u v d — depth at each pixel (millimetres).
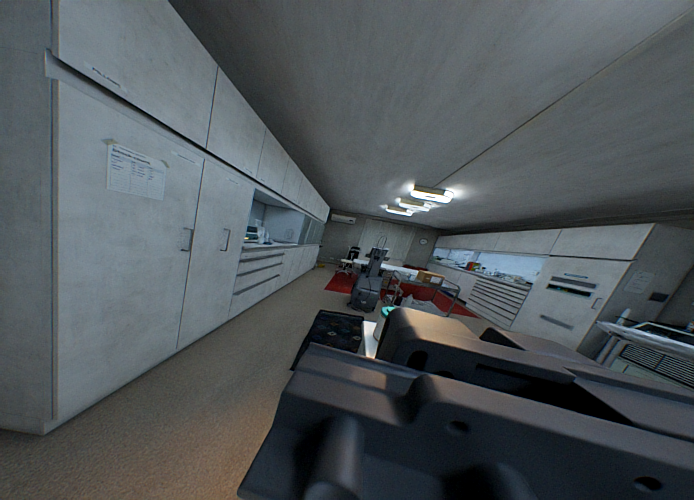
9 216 438
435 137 1178
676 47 553
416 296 3213
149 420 656
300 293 2283
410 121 1074
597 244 1679
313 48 752
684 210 1521
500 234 2861
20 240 449
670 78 634
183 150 662
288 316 1625
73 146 427
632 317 1531
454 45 652
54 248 452
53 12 360
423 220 4210
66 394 556
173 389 784
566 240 1937
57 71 391
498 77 734
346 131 1288
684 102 702
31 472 490
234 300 1304
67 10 368
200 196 786
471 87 797
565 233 1967
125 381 760
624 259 1484
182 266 807
